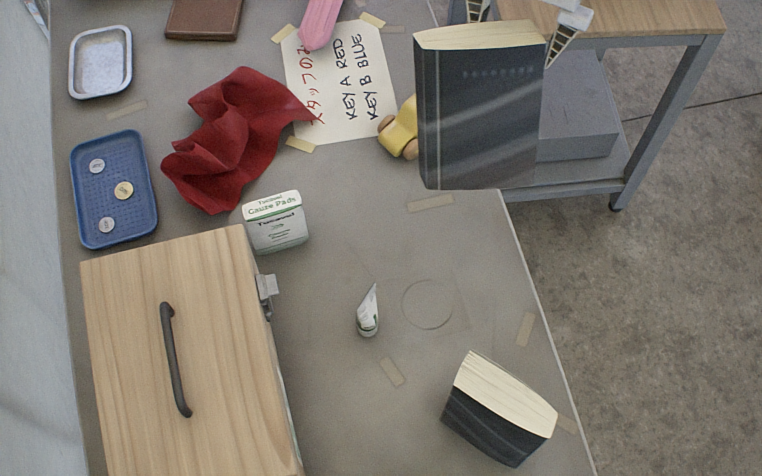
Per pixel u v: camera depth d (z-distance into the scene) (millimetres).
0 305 1250
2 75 1471
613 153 1745
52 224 1637
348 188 1076
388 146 1075
